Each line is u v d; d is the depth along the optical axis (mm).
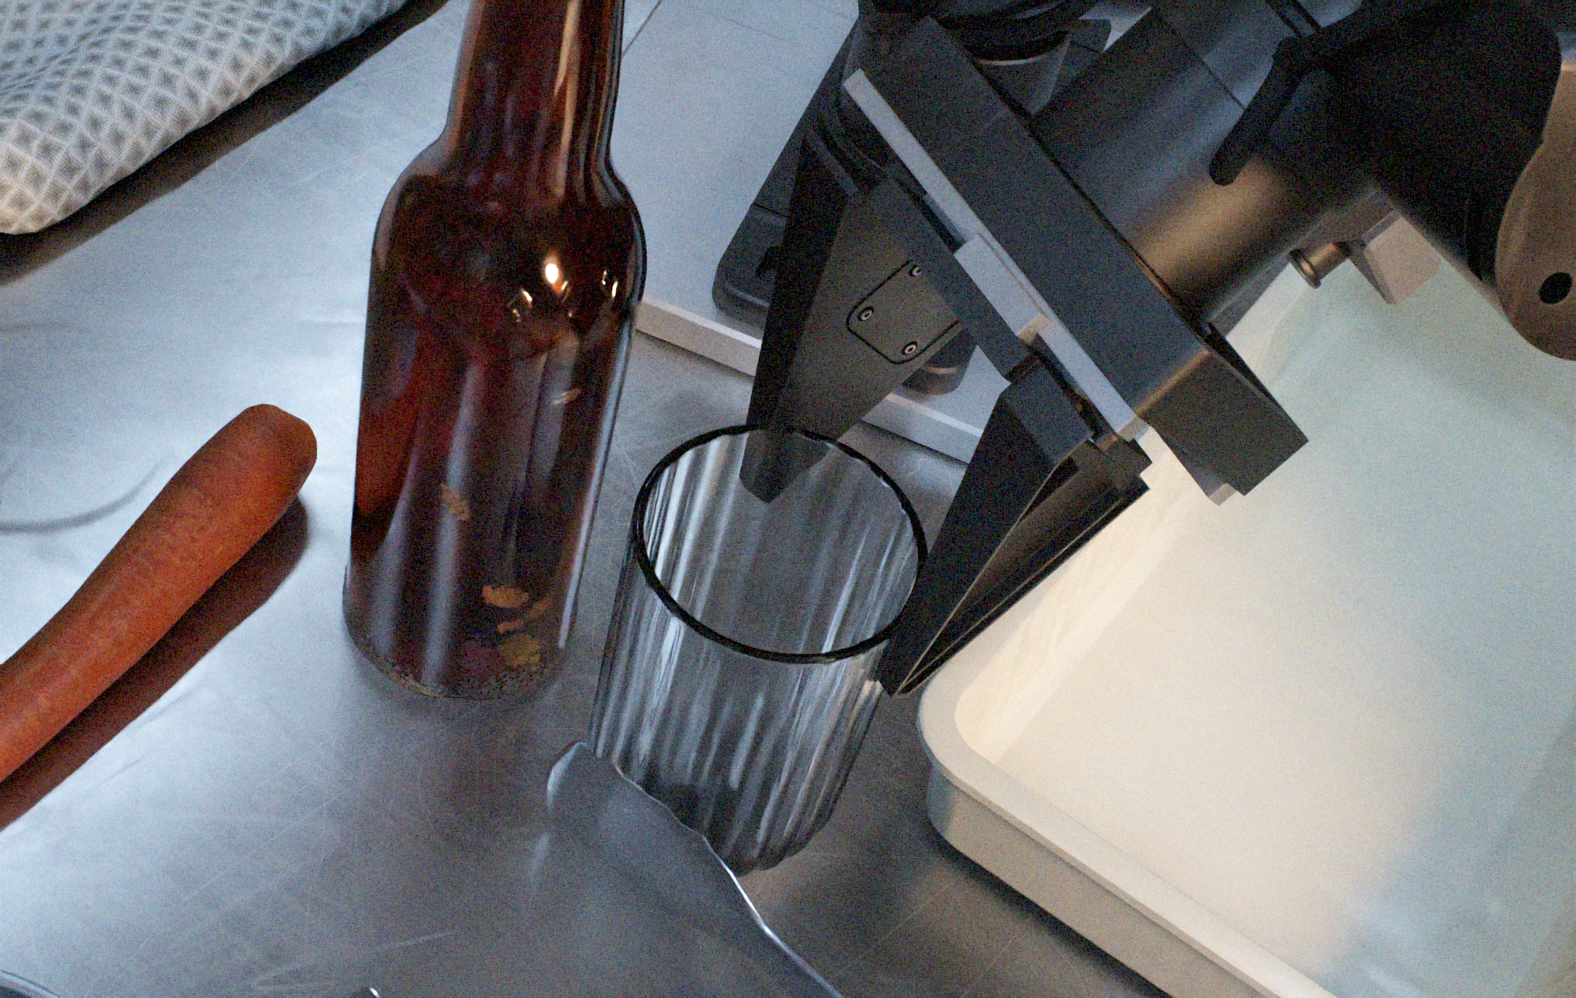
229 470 606
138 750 582
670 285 693
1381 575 690
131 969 545
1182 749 638
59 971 541
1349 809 635
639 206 711
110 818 568
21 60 705
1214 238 474
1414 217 435
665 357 696
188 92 699
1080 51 781
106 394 649
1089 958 595
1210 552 683
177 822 571
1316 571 687
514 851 585
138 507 628
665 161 725
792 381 538
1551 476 730
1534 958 615
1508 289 409
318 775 587
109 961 545
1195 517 691
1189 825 623
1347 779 642
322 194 712
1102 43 786
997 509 481
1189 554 682
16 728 559
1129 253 467
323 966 555
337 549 631
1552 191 399
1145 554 676
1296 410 726
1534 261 407
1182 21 470
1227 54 463
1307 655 666
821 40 775
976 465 482
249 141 720
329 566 627
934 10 651
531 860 584
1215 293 484
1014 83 688
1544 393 740
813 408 552
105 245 683
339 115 734
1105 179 473
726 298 686
